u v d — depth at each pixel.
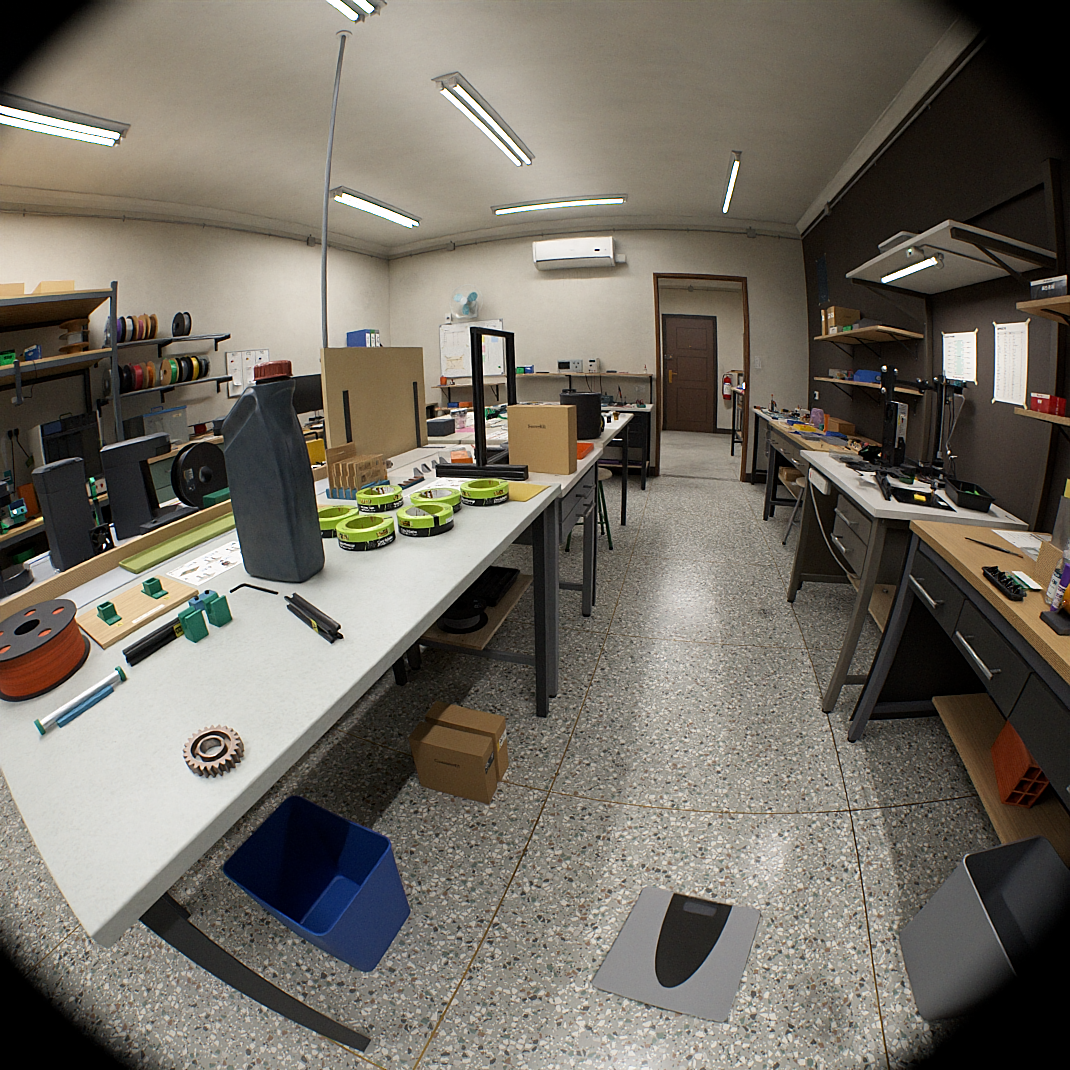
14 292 1.007
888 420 1.406
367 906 0.597
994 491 1.075
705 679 1.603
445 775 1.128
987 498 0.936
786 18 0.799
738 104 1.559
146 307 2.201
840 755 1.094
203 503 1.191
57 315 1.474
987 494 0.982
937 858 0.605
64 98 0.684
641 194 3.249
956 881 0.386
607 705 1.522
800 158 1.991
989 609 0.559
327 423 1.510
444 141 2.251
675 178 2.803
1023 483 0.889
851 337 2.190
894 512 1.025
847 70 0.972
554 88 1.654
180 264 2.370
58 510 0.674
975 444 1.203
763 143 1.936
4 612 0.469
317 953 0.614
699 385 7.594
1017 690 0.415
